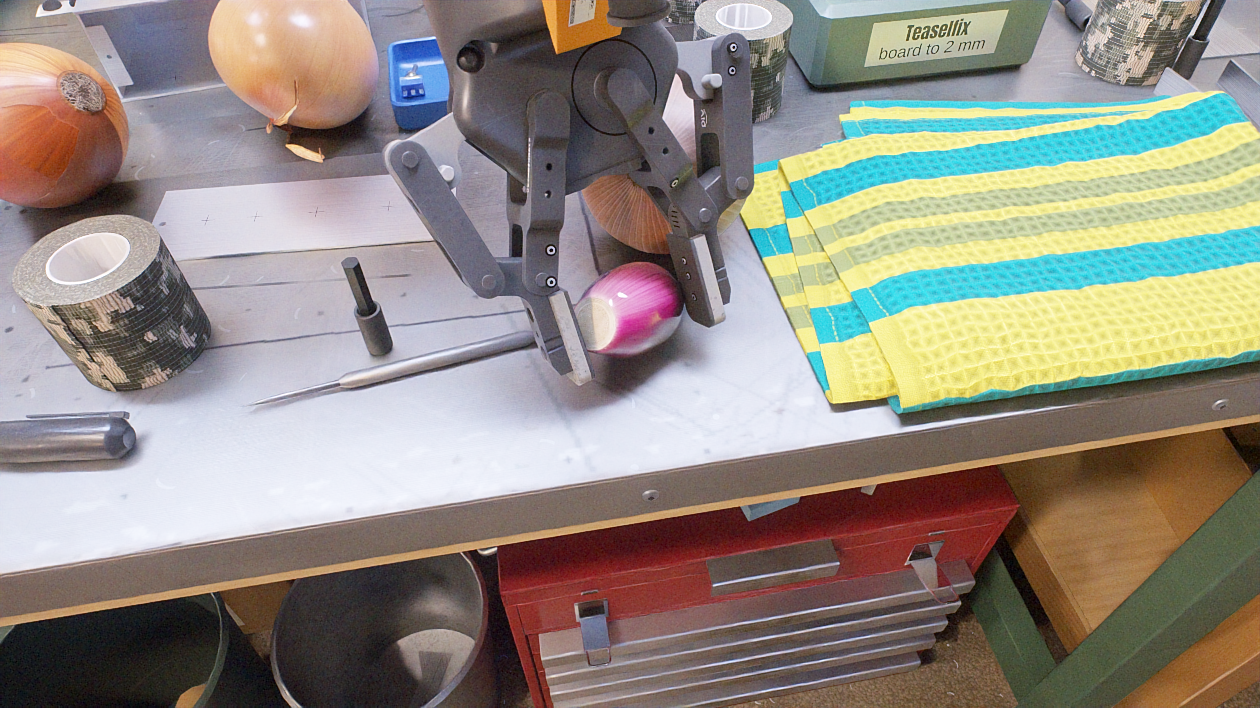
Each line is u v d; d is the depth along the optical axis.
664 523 0.768
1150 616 0.686
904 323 0.324
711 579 0.731
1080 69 0.488
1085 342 0.317
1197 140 0.396
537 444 0.312
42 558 0.283
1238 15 0.530
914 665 0.998
